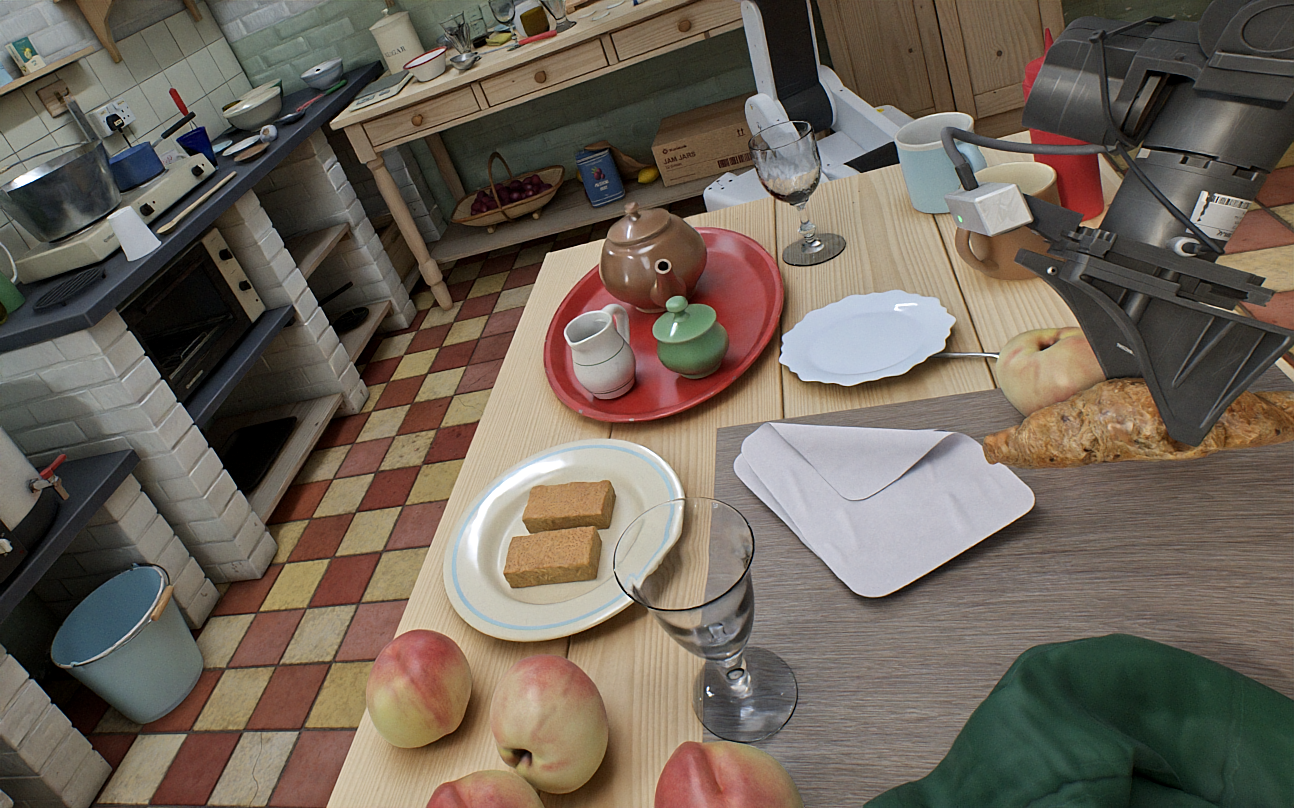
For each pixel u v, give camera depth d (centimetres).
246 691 197.1
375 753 70.5
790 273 105.8
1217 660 53.2
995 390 76.7
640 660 67.7
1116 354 58.9
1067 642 54.9
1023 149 58.6
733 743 52.6
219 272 251.6
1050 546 62.3
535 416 101.5
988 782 48.2
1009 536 64.2
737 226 121.4
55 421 218.4
